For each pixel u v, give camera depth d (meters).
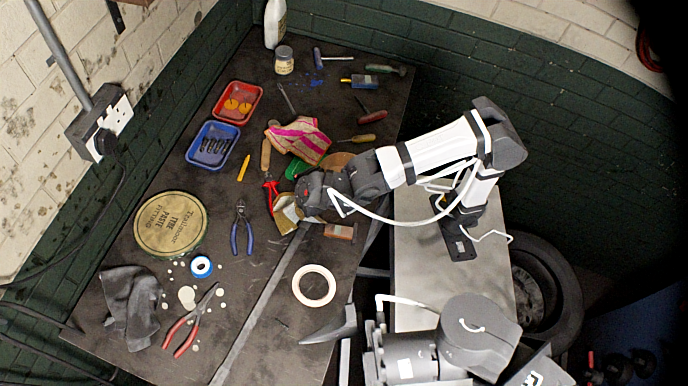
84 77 0.694
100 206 0.889
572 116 1.189
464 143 0.589
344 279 0.915
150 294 0.894
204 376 0.815
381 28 1.222
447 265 0.928
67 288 0.865
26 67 0.561
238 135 1.083
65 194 0.757
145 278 0.867
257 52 1.291
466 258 0.926
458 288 0.901
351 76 1.208
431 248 0.950
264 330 0.860
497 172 0.688
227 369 0.815
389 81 1.226
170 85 1.004
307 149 1.076
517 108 1.264
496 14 1.025
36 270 0.743
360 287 1.833
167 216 0.978
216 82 1.224
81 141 0.693
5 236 0.637
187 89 1.101
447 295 0.893
